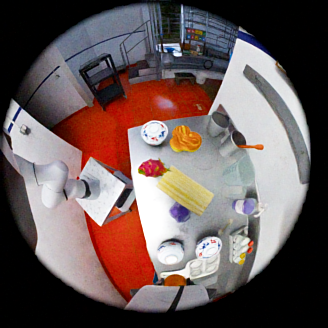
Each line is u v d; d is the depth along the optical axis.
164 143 0.482
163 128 0.422
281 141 0.138
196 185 0.398
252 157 0.307
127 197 1.001
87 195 0.478
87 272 0.440
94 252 0.830
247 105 0.260
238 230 0.287
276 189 0.164
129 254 0.934
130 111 1.699
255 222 0.241
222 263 0.234
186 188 0.399
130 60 2.318
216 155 0.440
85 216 1.068
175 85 1.896
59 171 0.279
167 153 0.464
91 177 0.625
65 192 0.324
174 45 1.661
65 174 0.309
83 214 1.045
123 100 1.839
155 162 0.378
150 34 1.188
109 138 1.544
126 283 0.668
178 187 0.404
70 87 1.202
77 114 1.927
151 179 0.432
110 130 1.598
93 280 0.389
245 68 0.161
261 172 0.256
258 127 0.239
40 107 1.077
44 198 0.220
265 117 0.188
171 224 0.360
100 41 1.234
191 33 0.815
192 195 0.388
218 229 0.323
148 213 0.384
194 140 0.422
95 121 1.725
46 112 1.324
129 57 2.191
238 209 0.294
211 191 0.389
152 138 0.410
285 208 0.094
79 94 1.472
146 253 0.937
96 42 1.207
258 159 0.270
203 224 0.344
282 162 0.141
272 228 0.125
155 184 0.423
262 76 0.112
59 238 0.460
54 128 1.934
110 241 1.012
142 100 1.776
